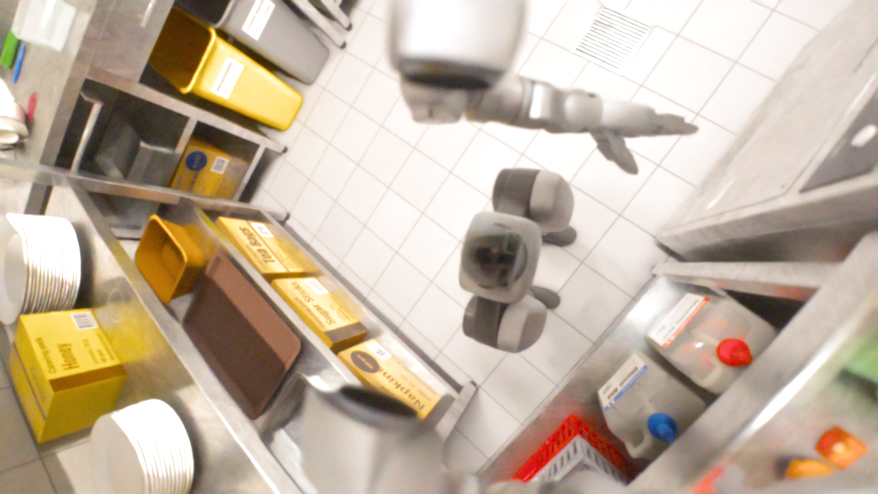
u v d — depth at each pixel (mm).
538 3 1201
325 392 203
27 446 606
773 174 480
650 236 1055
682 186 1022
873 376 258
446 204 1328
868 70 389
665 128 434
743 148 718
